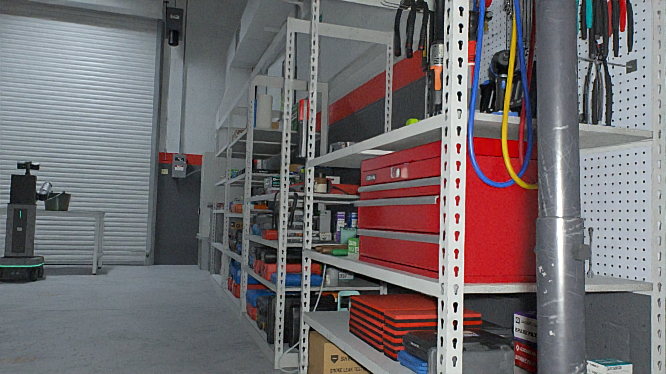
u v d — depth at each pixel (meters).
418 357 1.399
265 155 5.898
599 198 1.538
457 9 1.176
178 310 4.268
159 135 8.043
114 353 2.913
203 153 8.238
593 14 1.438
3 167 7.339
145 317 3.940
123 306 4.369
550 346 0.391
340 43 4.140
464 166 1.165
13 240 5.665
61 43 7.657
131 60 7.935
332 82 4.041
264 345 3.005
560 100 0.404
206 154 7.544
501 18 2.033
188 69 8.222
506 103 1.189
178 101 8.157
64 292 5.009
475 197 1.222
